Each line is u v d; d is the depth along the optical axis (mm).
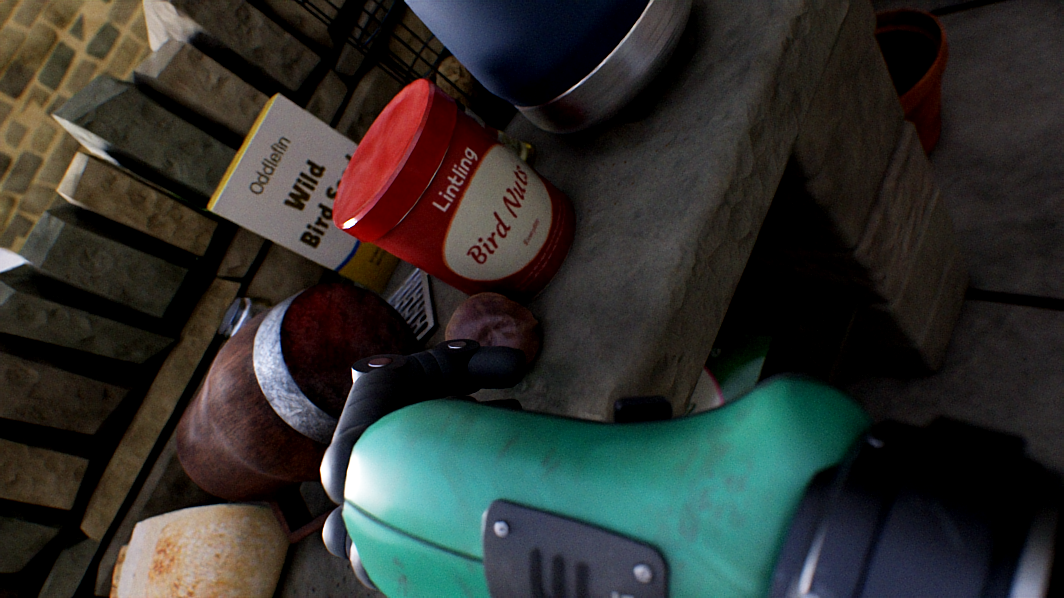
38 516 518
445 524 115
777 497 87
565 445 112
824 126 453
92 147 555
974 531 66
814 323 666
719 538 89
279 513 407
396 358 208
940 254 716
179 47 505
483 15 273
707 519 91
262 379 304
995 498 68
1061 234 779
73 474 519
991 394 761
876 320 702
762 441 92
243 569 403
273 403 303
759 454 91
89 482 538
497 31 279
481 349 223
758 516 87
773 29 294
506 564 107
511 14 270
